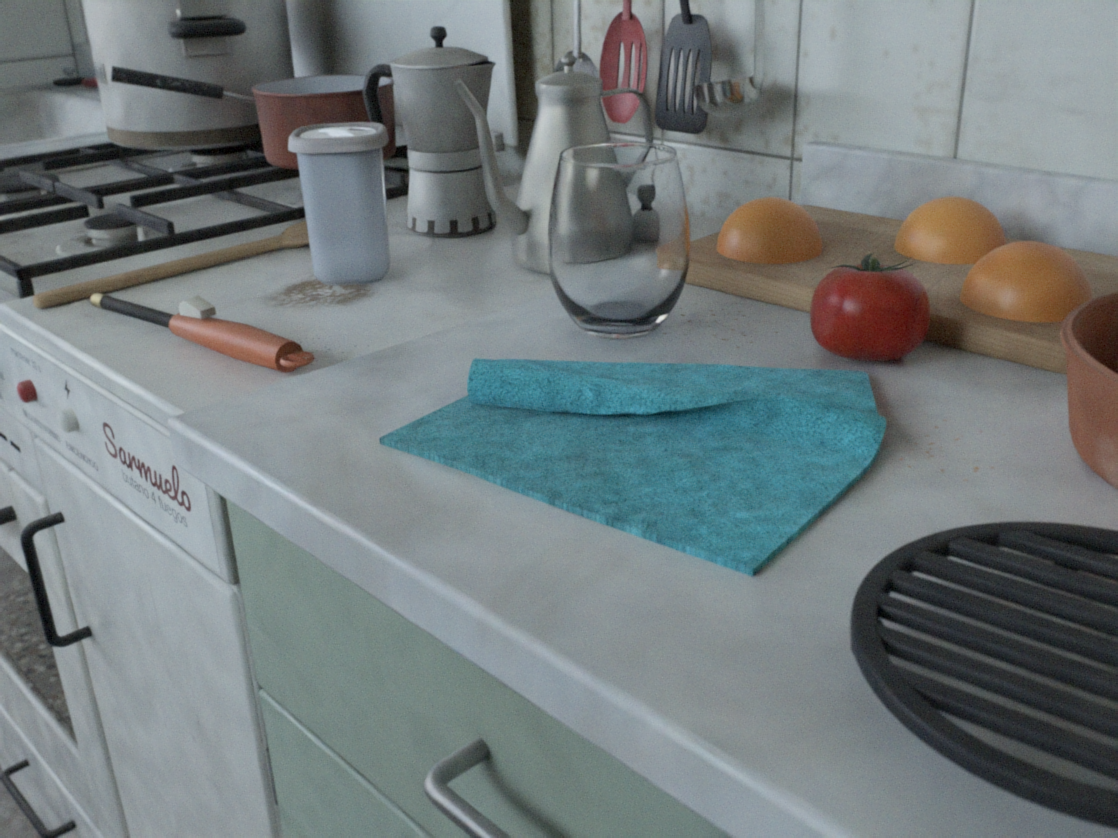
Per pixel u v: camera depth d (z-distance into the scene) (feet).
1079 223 2.569
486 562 1.481
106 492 2.629
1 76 6.250
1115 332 1.844
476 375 1.898
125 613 2.780
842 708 1.190
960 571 1.322
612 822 1.439
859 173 2.948
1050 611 1.264
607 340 2.241
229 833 2.700
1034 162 2.678
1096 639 1.192
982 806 1.055
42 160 3.945
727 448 1.743
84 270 3.115
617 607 1.376
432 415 1.897
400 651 1.731
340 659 1.904
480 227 3.262
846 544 1.496
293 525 1.699
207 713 2.543
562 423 1.846
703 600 1.384
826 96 3.036
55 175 3.981
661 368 2.057
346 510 1.624
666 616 1.355
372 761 1.935
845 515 1.567
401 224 3.402
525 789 1.577
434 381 2.069
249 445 1.838
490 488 1.674
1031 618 1.231
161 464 2.268
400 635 1.714
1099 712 1.085
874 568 1.331
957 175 2.750
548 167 2.803
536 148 2.824
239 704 2.367
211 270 3.007
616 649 1.297
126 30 3.862
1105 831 1.022
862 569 1.438
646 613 1.362
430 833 1.877
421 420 1.880
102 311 2.710
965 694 1.116
